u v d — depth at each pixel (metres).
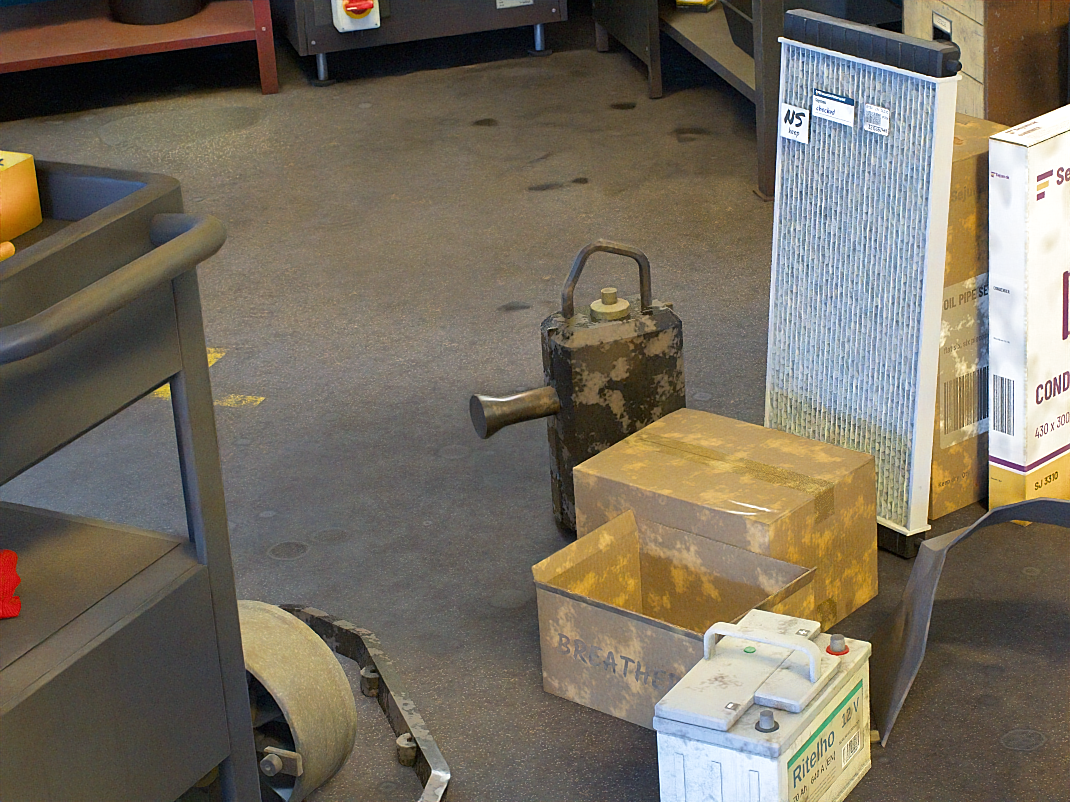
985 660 3.683
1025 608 3.813
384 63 6.612
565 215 5.488
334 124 6.172
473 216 5.519
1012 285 3.917
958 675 3.650
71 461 4.508
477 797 3.443
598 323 4.001
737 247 5.248
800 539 3.686
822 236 3.985
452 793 3.456
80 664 2.616
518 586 3.979
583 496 3.828
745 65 5.791
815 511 3.700
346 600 3.974
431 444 4.475
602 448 4.039
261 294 5.182
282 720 3.367
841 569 3.786
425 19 6.431
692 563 3.723
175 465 4.465
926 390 3.887
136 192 2.630
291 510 4.274
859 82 3.858
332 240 5.441
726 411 4.520
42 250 2.490
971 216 3.953
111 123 6.295
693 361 4.731
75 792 2.637
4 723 2.525
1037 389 3.980
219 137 6.138
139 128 6.244
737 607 3.696
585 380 3.989
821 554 3.736
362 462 4.426
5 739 2.530
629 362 4.006
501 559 4.065
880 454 3.972
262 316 5.073
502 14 6.477
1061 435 4.055
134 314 2.615
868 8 5.891
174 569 2.779
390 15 6.405
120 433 4.604
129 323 2.610
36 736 2.571
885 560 3.978
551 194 5.615
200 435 2.741
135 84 6.586
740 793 3.233
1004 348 3.966
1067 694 3.584
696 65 6.418
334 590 4.006
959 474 4.098
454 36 6.798
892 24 5.655
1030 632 3.748
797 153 3.997
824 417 4.064
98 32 6.439
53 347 2.513
